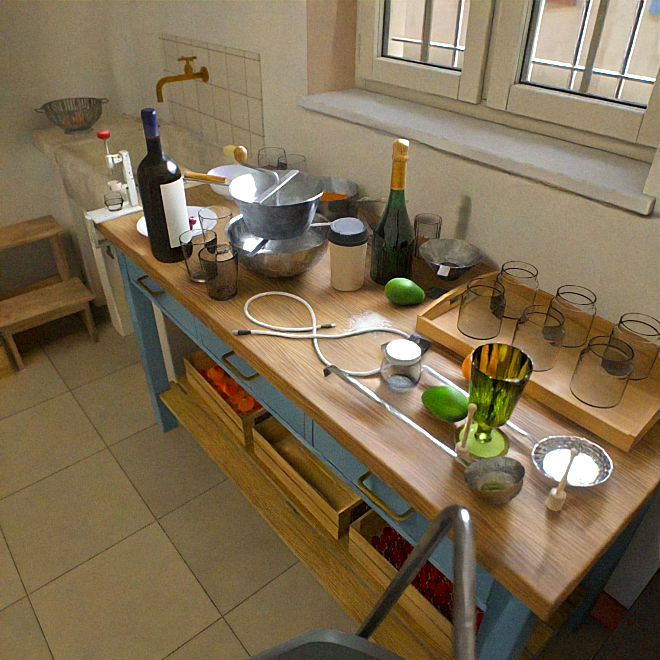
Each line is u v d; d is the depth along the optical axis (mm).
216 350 1309
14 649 1397
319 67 1603
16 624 1450
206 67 1978
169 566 1600
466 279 1273
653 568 1281
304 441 1115
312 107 1585
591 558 692
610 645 943
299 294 1214
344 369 1001
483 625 845
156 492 1818
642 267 1047
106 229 1496
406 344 939
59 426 2062
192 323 1369
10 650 1394
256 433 1632
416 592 1227
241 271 1297
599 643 1421
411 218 1479
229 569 1594
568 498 768
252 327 1109
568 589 662
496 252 1303
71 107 2315
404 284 1142
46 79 2244
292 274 1223
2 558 1610
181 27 2029
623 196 1001
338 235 1147
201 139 2177
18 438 2009
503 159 1167
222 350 1279
